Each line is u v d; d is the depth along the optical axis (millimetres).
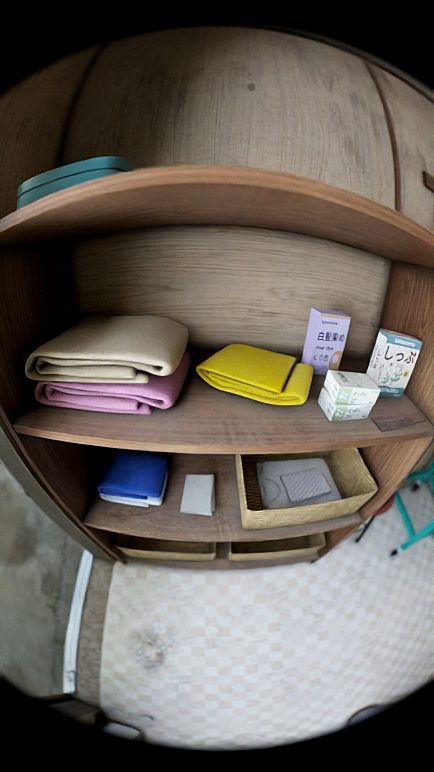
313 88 169
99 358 320
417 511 934
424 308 367
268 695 227
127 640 455
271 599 679
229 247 467
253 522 517
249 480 713
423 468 1054
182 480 707
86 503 572
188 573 793
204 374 447
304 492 637
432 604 365
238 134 308
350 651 350
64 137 241
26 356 356
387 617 442
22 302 320
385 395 438
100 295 515
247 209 262
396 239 216
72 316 520
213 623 584
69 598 556
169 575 775
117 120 249
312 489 645
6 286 265
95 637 423
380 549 799
